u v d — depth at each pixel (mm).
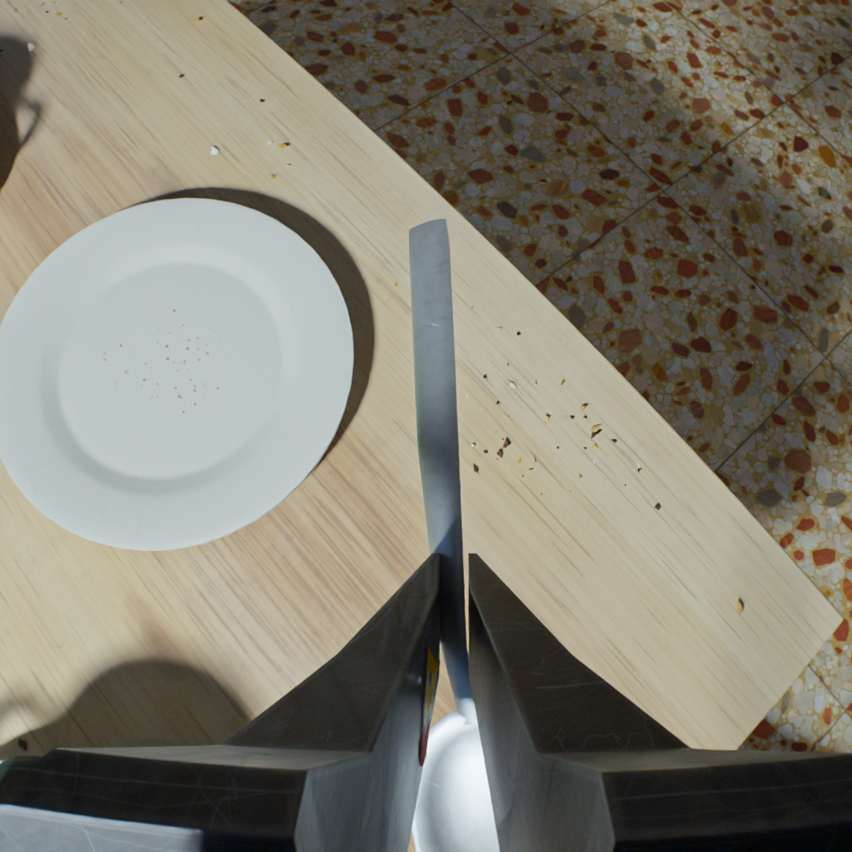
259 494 314
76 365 336
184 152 386
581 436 347
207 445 328
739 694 313
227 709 300
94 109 393
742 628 322
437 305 137
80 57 406
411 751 92
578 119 1330
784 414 1165
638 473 343
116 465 322
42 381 329
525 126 1316
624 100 1355
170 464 324
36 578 311
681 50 1414
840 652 1047
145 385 335
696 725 308
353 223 376
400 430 343
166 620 310
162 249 354
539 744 69
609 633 319
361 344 355
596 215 1262
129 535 305
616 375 358
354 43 1361
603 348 1181
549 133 1314
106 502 311
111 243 350
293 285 348
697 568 330
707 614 324
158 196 376
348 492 332
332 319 341
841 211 1310
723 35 1441
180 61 407
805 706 1019
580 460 343
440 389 131
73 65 404
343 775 59
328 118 397
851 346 1216
